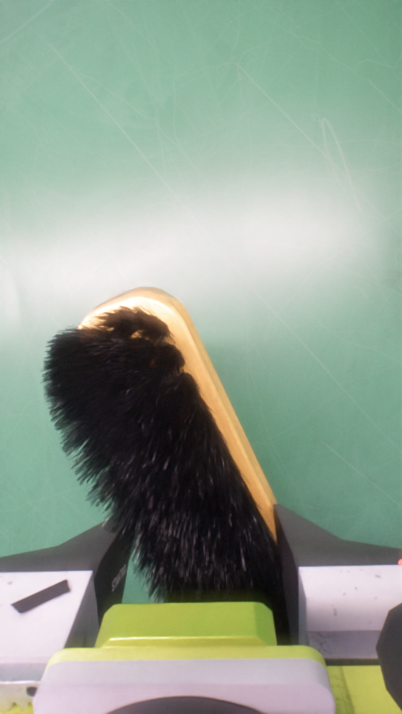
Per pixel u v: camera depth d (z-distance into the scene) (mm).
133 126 265
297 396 264
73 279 271
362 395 261
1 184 272
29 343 275
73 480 277
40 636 110
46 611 117
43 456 277
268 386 265
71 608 118
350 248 258
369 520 264
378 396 261
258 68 258
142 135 265
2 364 277
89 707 87
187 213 265
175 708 83
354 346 261
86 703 87
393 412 260
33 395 276
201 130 262
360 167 256
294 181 259
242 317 265
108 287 270
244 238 263
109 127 266
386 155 255
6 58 269
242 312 265
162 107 263
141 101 264
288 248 261
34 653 105
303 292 261
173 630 94
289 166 259
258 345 265
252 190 261
